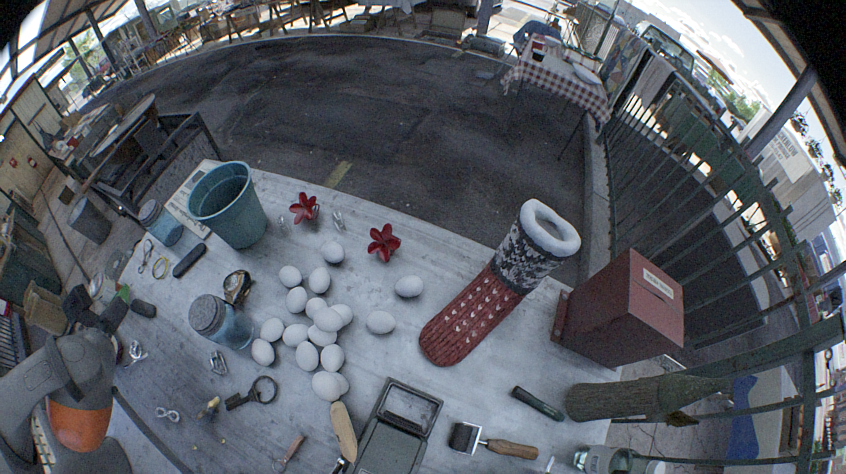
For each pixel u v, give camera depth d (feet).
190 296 1.780
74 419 0.544
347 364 1.673
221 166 1.565
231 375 1.613
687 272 3.674
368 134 5.911
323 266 1.880
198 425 1.483
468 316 1.615
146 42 9.229
